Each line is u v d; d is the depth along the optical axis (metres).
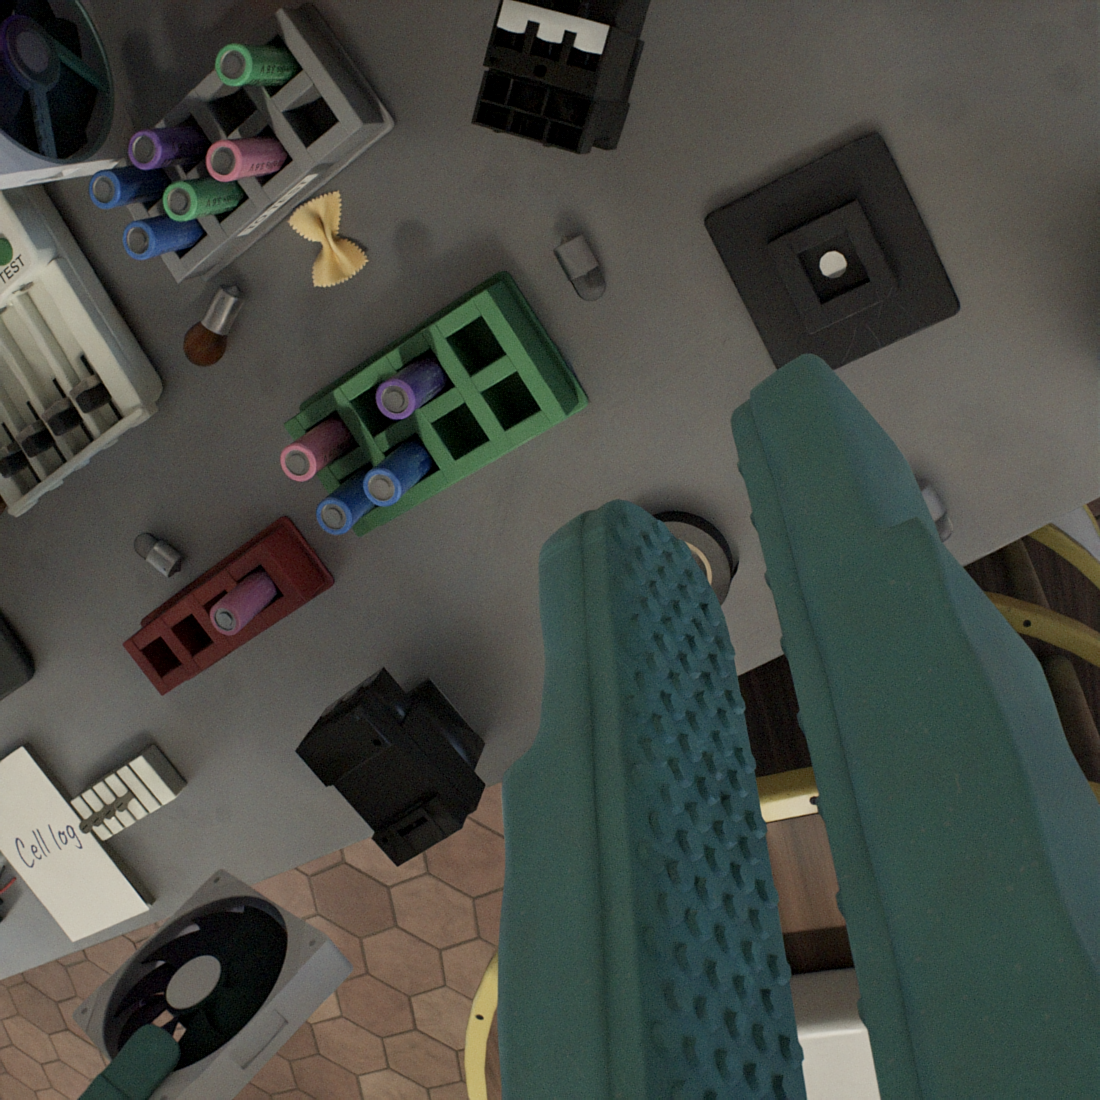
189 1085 0.453
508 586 0.570
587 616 0.113
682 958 0.084
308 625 0.613
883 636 0.081
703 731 0.110
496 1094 0.695
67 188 0.555
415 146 0.499
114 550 0.633
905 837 0.068
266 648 0.627
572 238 0.486
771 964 0.094
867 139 0.438
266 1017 0.483
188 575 0.624
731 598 0.540
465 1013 1.933
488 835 1.757
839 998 0.554
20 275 0.533
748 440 0.110
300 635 0.617
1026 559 0.870
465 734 0.596
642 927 0.083
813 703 0.083
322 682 0.625
